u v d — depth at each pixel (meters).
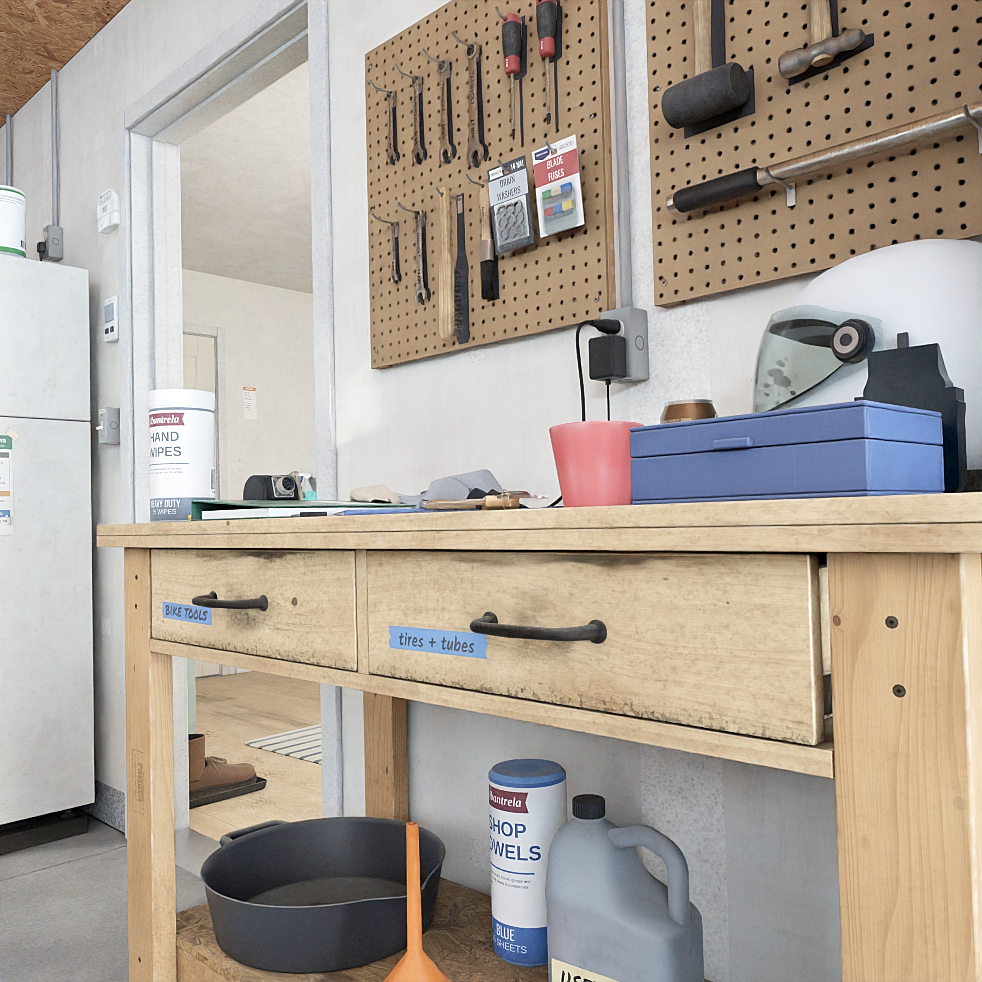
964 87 1.024
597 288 1.391
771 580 0.656
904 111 1.070
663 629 0.721
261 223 4.588
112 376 2.711
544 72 1.478
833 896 1.152
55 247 2.969
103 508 2.753
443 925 1.406
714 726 0.688
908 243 0.875
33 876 2.327
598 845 1.107
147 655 1.373
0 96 3.190
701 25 1.214
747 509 0.638
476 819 1.609
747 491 0.665
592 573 0.772
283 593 1.108
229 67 2.271
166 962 1.370
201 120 2.562
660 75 1.312
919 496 0.557
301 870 1.577
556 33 1.452
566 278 1.435
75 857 2.456
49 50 2.893
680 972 1.040
